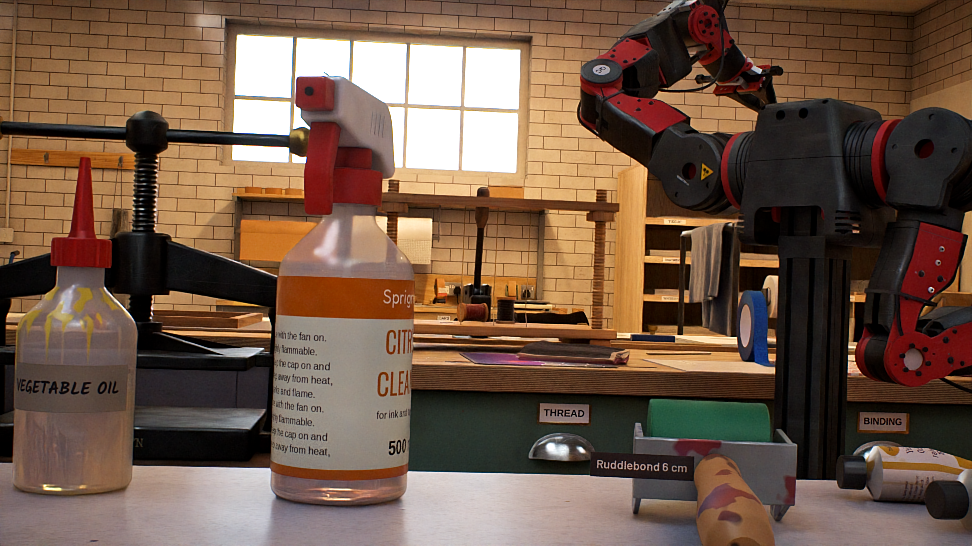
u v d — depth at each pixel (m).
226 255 7.692
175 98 7.668
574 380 1.779
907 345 1.252
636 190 7.324
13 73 7.554
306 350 0.603
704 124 7.996
